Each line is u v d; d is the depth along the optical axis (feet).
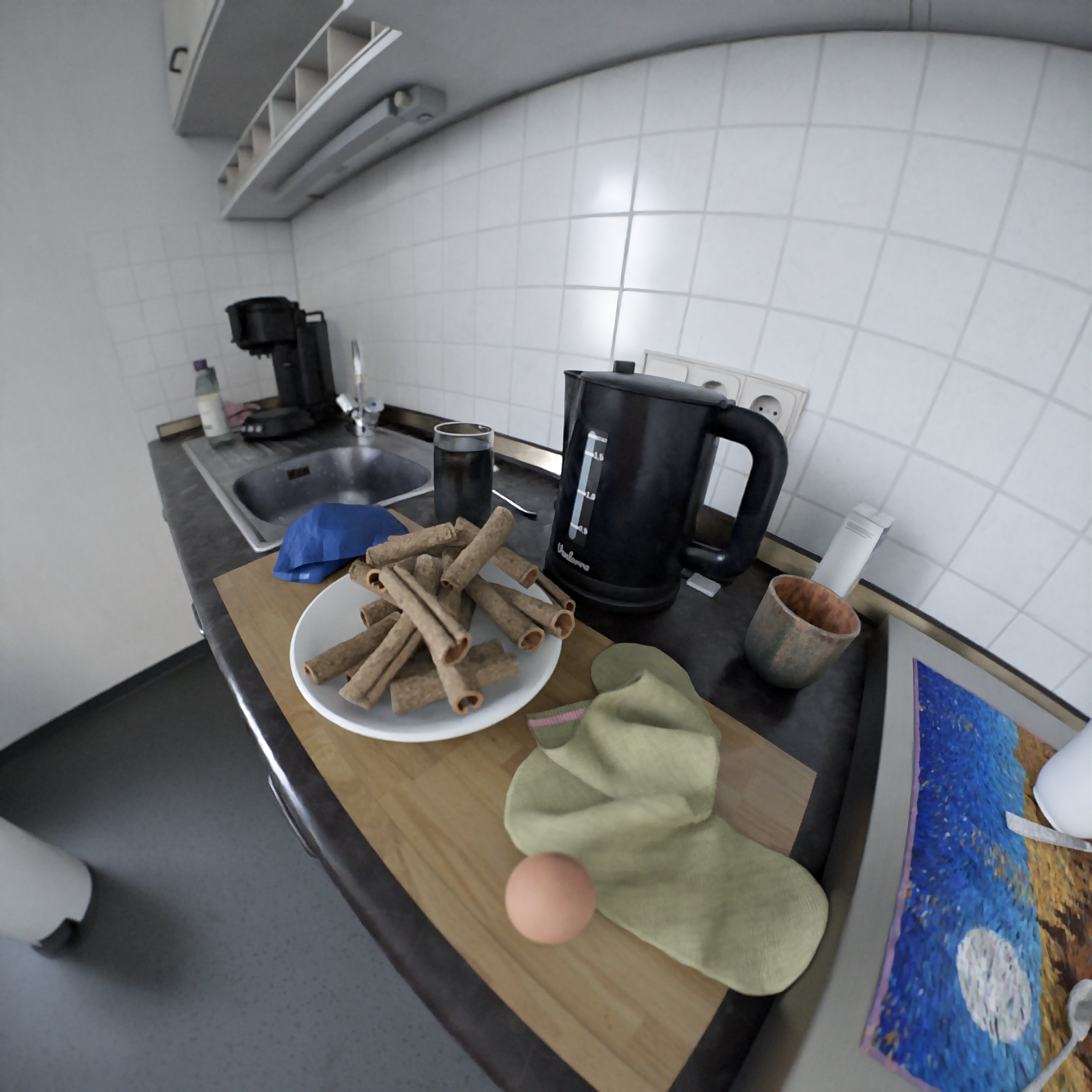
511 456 2.333
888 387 0.949
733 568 1.046
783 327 1.098
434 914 0.592
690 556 1.131
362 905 0.598
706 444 0.913
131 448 2.969
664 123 0.909
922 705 0.794
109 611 3.480
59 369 2.148
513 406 2.203
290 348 2.683
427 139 1.527
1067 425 0.579
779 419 1.260
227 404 3.223
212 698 4.115
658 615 1.253
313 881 2.804
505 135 1.288
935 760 0.664
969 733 0.715
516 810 0.735
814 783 0.790
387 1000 2.202
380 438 2.734
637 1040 0.443
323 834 0.684
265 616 1.150
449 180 1.618
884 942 0.413
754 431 0.832
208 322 2.871
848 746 0.867
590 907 0.488
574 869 0.514
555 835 0.651
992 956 0.345
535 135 1.214
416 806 0.744
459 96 1.129
